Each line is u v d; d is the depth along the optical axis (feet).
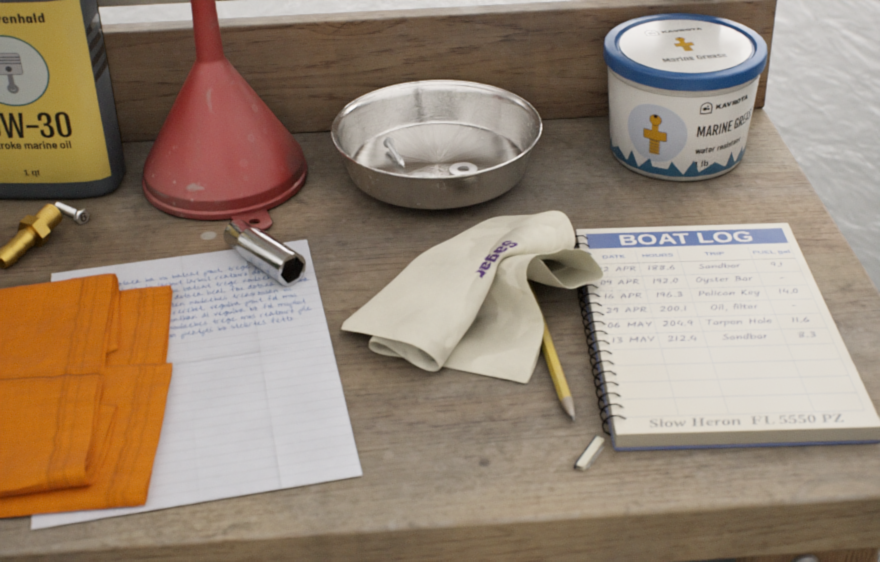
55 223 2.857
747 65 2.866
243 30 3.109
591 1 3.168
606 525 2.108
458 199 2.838
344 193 3.002
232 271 2.727
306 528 2.085
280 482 2.173
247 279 2.700
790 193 2.944
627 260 2.660
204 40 2.852
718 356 2.378
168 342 2.510
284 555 2.098
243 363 2.455
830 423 2.211
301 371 2.429
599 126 3.253
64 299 2.594
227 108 2.890
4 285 2.714
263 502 2.139
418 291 2.501
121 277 2.720
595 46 3.189
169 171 2.917
